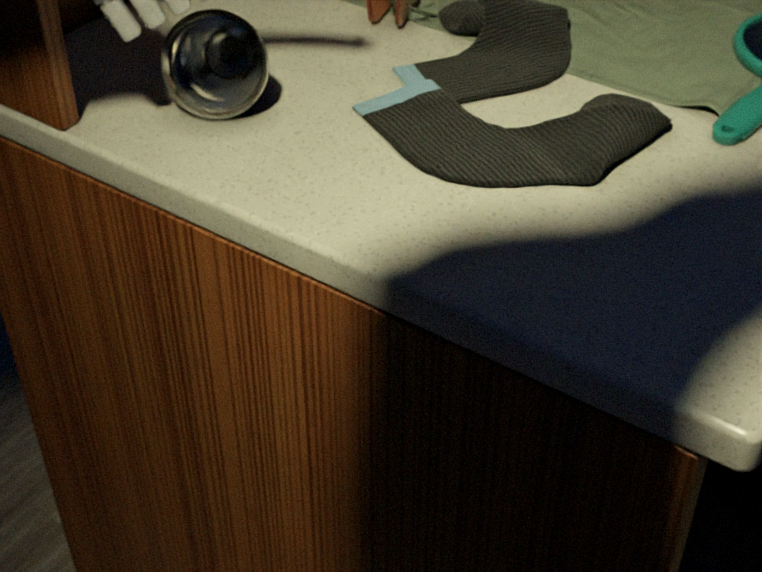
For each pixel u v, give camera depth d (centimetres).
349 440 81.7
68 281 93.9
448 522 79.9
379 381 75.9
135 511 110.5
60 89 81.3
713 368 63.6
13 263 98.0
